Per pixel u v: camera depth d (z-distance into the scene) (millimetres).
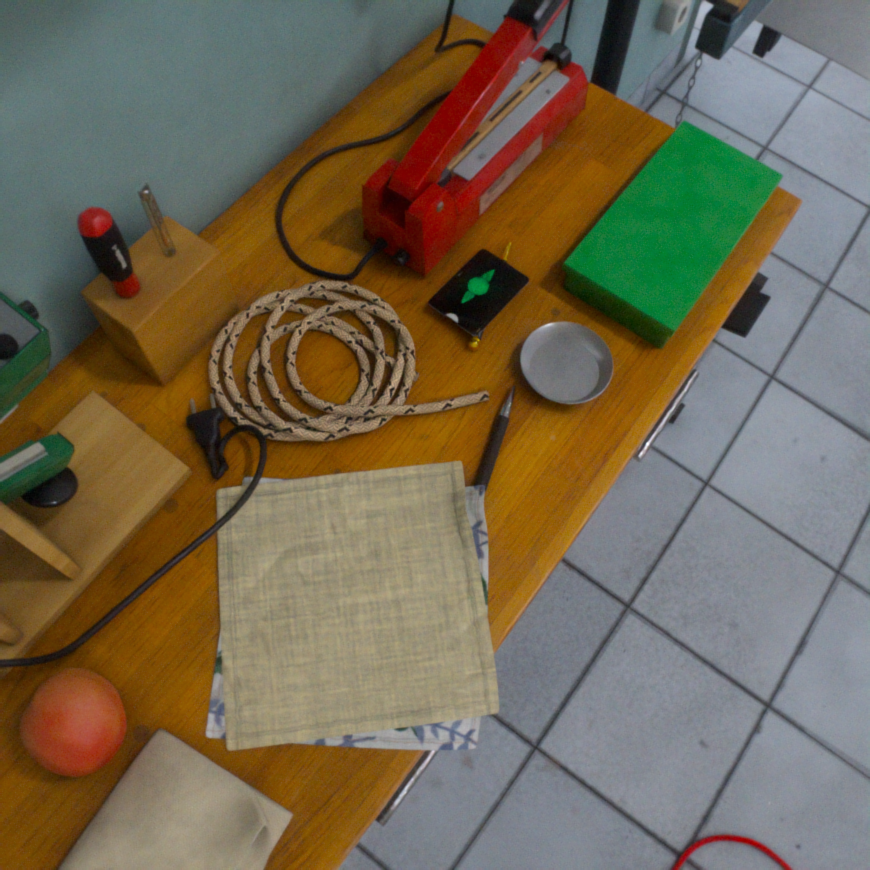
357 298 804
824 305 1731
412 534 698
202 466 723
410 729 630
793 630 1421
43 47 556
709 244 791
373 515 705
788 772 1315
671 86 2016
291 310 791
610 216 803
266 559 685
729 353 1670
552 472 729
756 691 1373
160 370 737
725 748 1332
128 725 626
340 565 685
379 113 917
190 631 660
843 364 1666
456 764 1315
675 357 784
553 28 1279
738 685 1377
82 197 674
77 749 553
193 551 689
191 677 644
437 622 665
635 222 800
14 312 505
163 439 734
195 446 731
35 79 566
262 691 638
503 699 1362
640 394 765
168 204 772
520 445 739
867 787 1304
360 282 813
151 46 639
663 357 784
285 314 795
